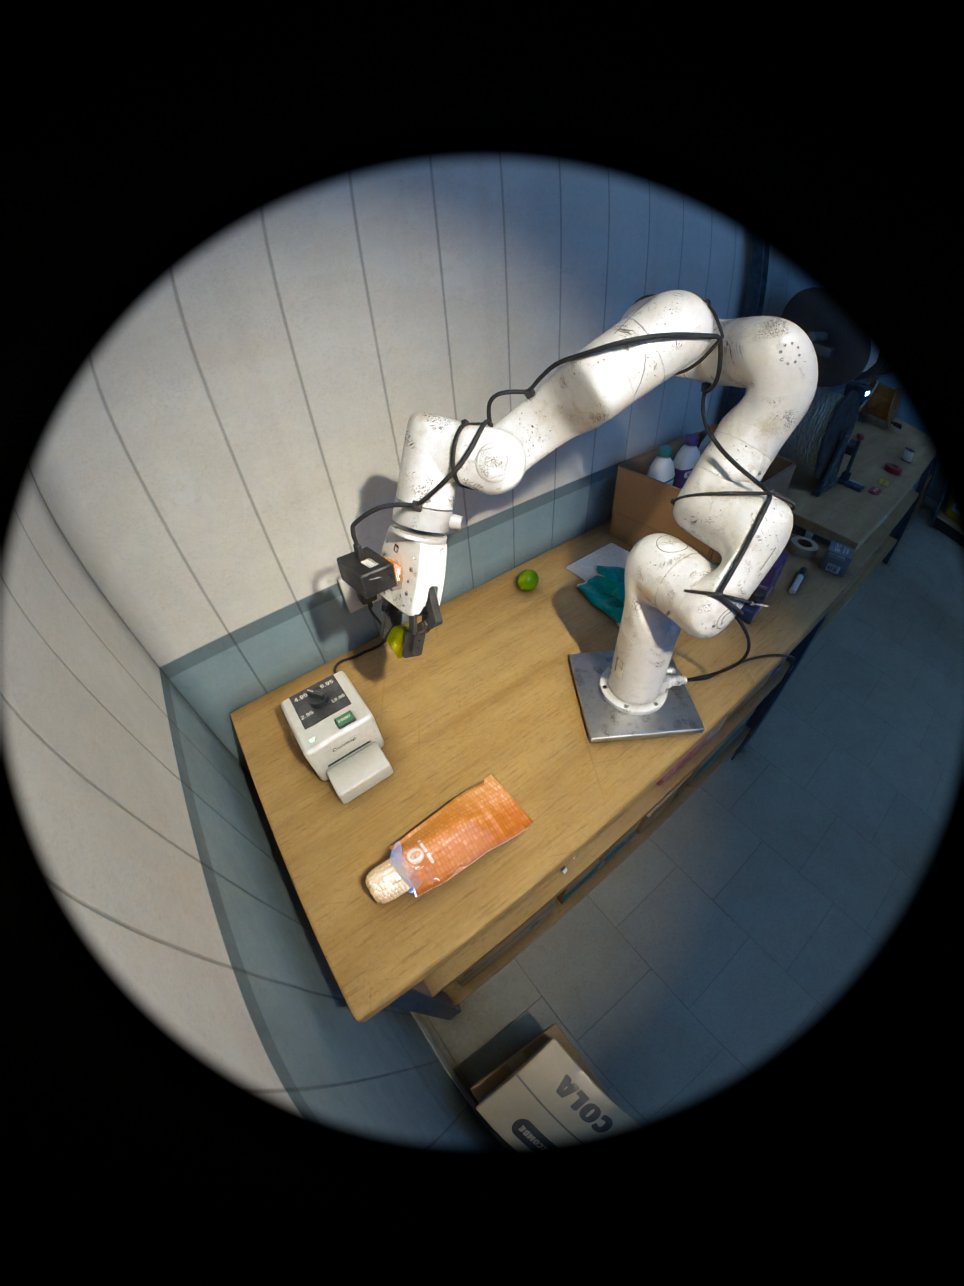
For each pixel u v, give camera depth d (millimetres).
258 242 467
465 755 753
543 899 901
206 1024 287
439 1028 1122
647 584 596
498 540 1052
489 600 1048
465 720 805
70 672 393
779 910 1257
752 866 1366
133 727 490
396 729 801
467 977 1019
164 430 536
